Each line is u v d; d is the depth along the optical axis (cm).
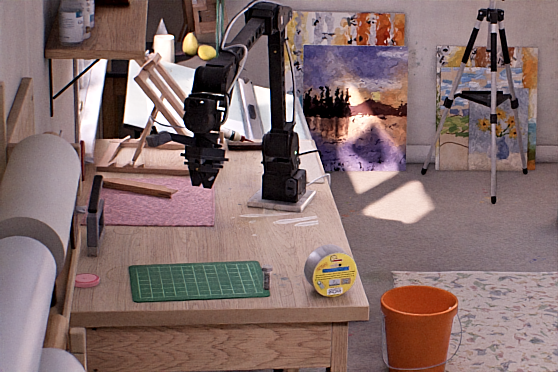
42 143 171.7
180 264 340.4
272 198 383.8
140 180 396.4
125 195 384.0
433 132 731.6
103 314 313.3
